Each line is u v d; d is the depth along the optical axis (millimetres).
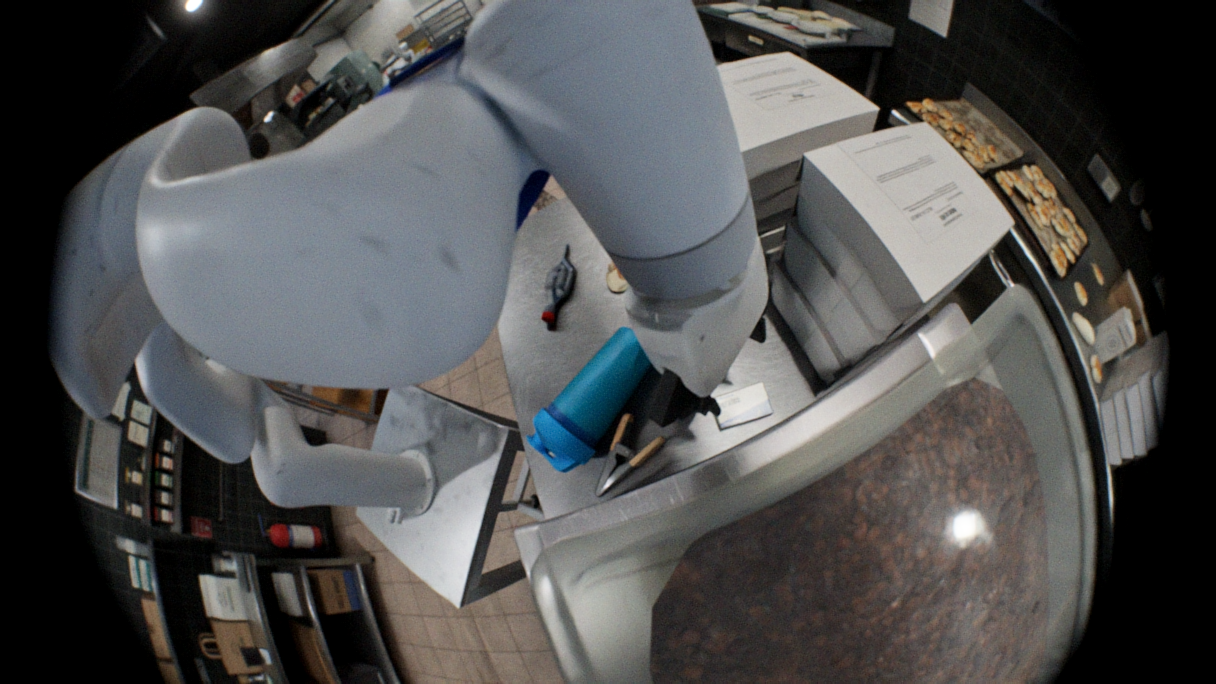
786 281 367
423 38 3911
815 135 257
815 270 291
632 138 78
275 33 1178
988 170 378
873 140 210
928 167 185
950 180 174
